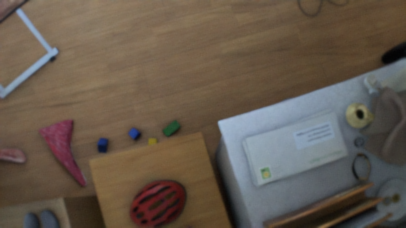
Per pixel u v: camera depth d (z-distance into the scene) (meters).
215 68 1.717
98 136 1.596
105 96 1.664
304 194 0.717
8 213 0.926
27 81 1.686
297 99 0.793
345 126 0.770
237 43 1.763
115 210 1.129
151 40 1.766
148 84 1.687
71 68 1.712
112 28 1.790
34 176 1.516
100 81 1.690
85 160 1.554
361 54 1.747
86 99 1.658
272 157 0.733
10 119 1.612
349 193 0.651
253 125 0.773
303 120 0.764
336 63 1.728
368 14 1.832
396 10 1.846
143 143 1.588
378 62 1.732
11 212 0.928
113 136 1.597
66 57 1.733
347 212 0.625
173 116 1.634
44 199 1.478
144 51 1.746
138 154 1.202
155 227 1.111
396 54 1.532
